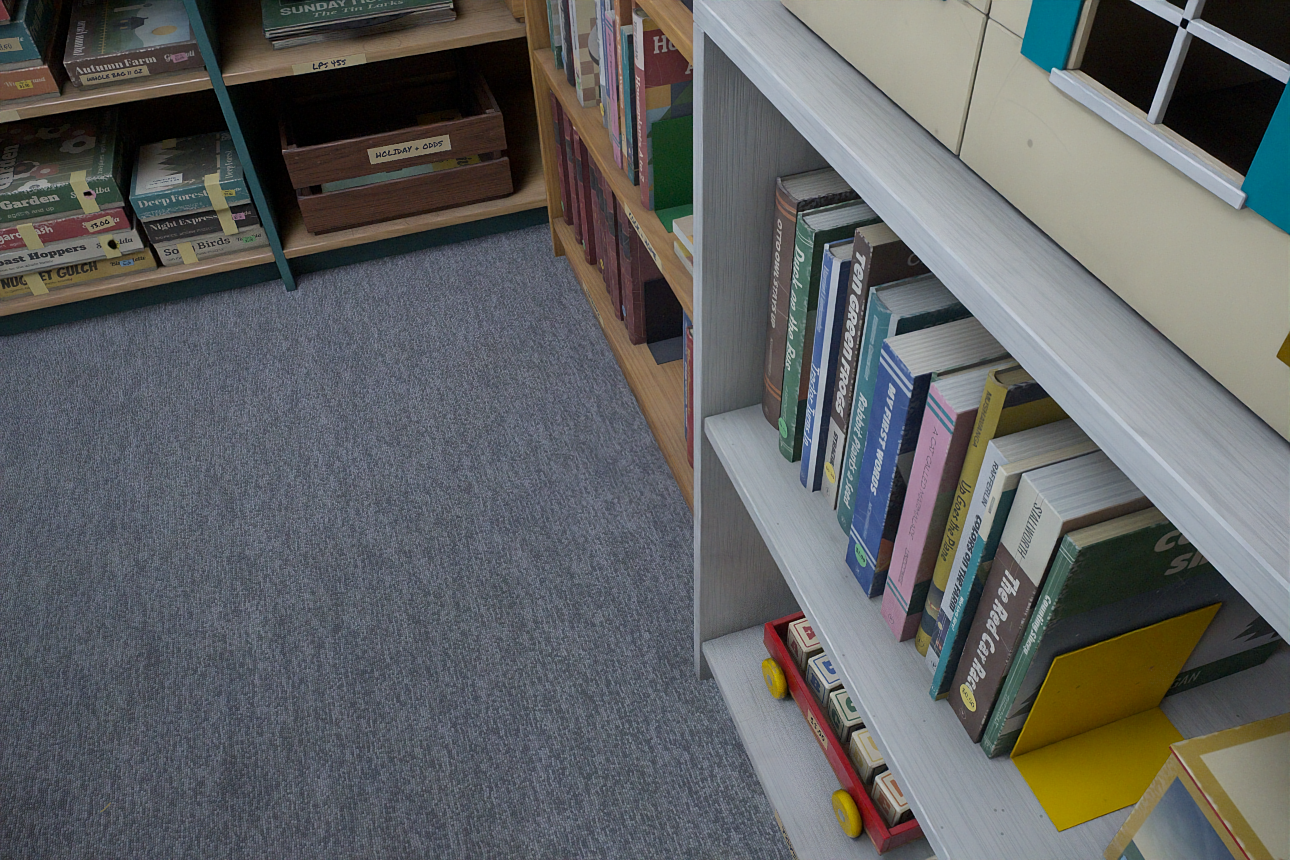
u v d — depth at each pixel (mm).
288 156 1765
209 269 1832
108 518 1508
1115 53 488
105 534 1485
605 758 1198
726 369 909
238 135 1689
